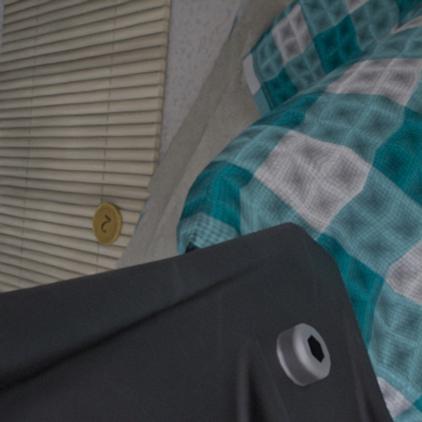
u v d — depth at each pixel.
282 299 0.061
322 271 0.075
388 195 0.091
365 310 0.087
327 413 0.056
